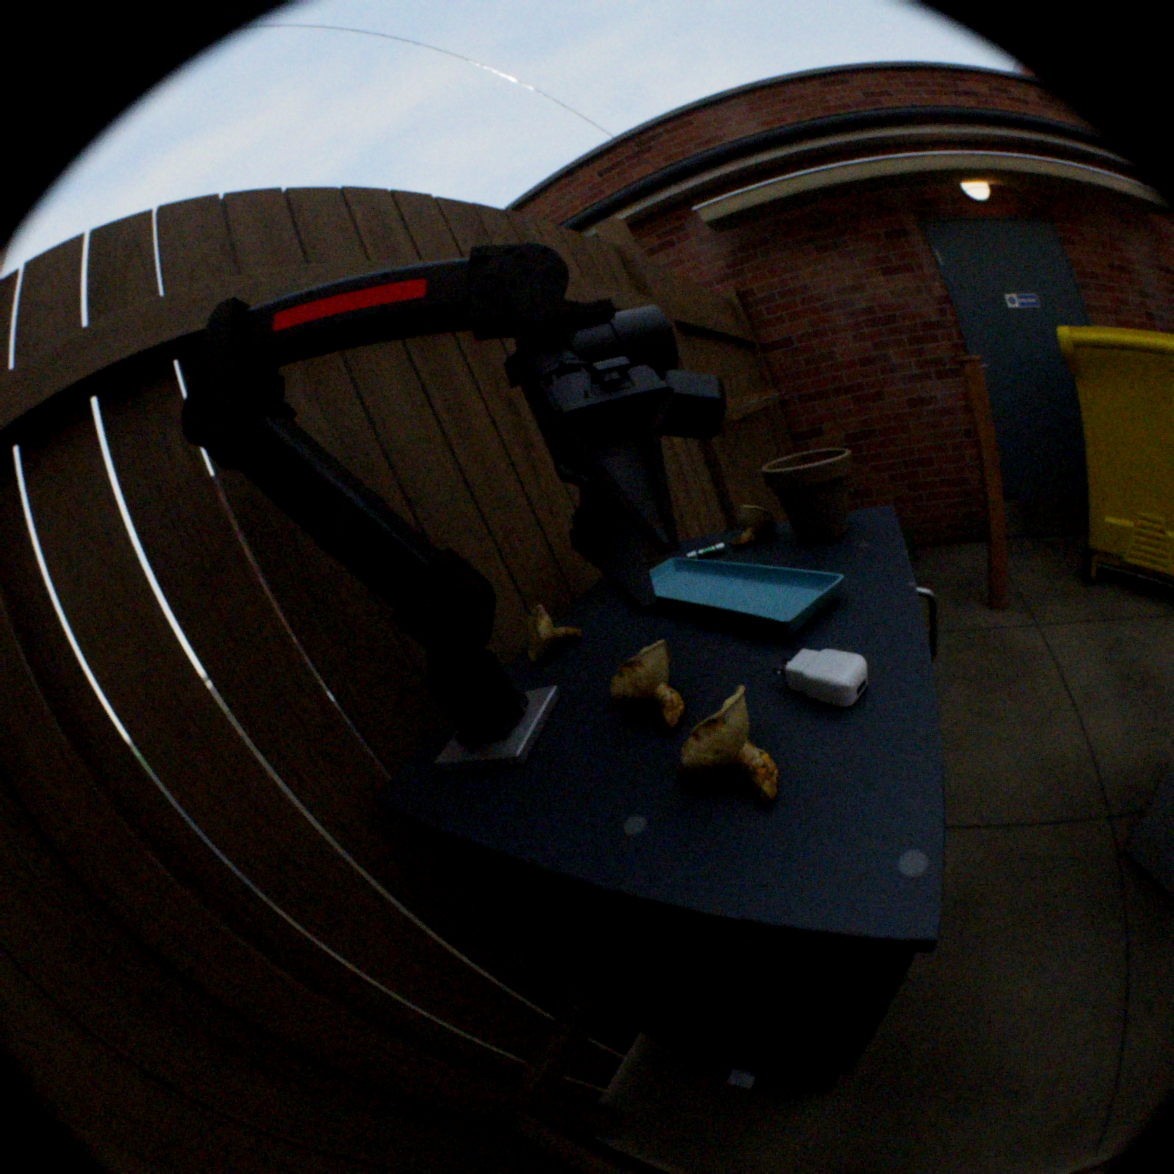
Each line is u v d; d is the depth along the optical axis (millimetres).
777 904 167
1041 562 1667
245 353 206
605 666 428
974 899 755
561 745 341
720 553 584
